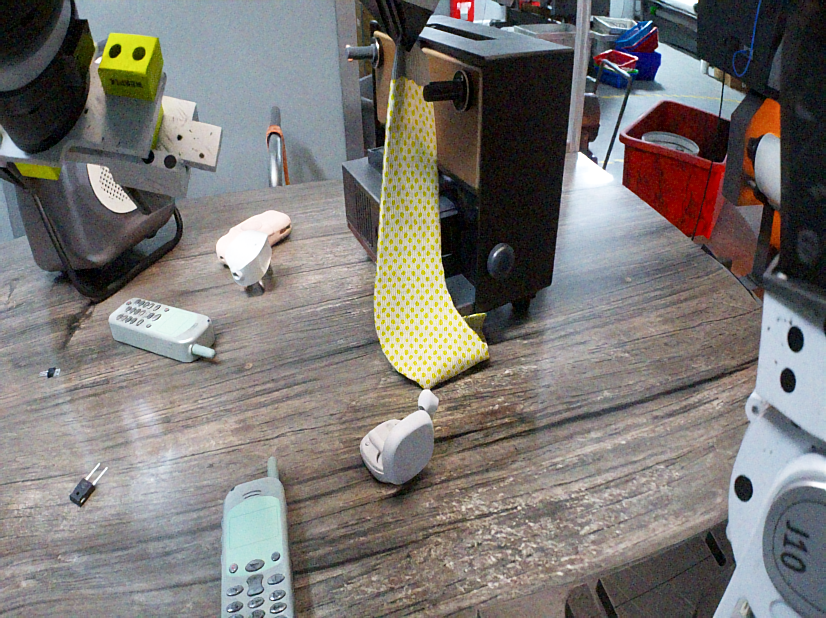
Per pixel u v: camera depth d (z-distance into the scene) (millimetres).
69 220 602
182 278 694
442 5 8303
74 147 257
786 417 140
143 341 566
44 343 593
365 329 588
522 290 558
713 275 648
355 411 488
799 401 129
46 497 415
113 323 577
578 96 962
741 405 468
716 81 5553
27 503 407
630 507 395
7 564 358
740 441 434
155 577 365
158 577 365
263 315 618
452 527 390
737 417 457
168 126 282
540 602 292
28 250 804
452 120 505
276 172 983
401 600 349
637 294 620
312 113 1399
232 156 1399
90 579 358
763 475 152
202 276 695
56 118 231
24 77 193
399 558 373
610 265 674
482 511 400
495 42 491
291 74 1346
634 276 652
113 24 1183
